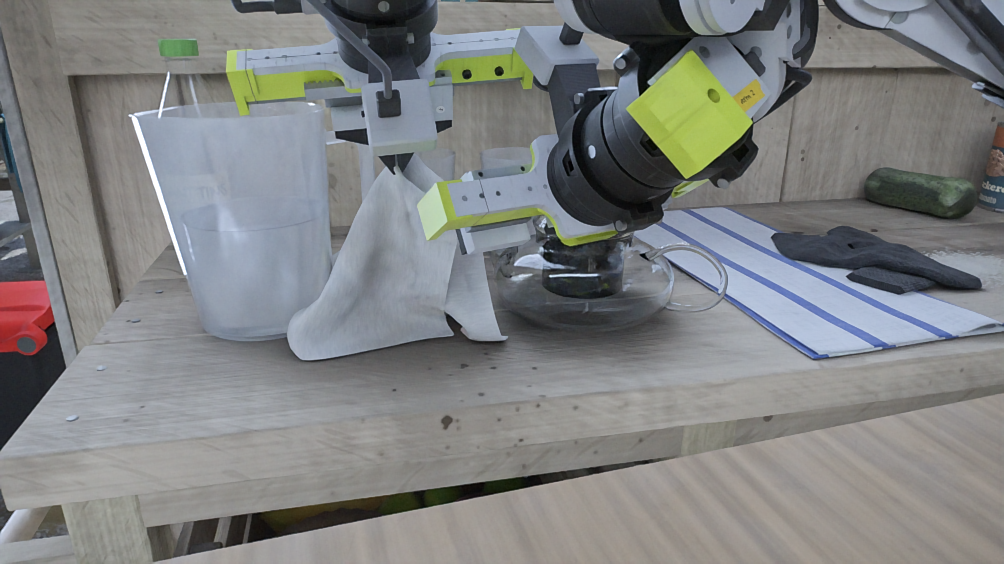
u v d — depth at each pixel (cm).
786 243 74.6
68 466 39.6
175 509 44.6
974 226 85.9
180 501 44.5
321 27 74.6
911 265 65.4
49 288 78.1
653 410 47.4
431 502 80.4
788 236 77.2
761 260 71.7
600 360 50.6
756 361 50.5
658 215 35.2
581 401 45.9
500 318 57.9
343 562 30.3
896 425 40.9
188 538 49.0
